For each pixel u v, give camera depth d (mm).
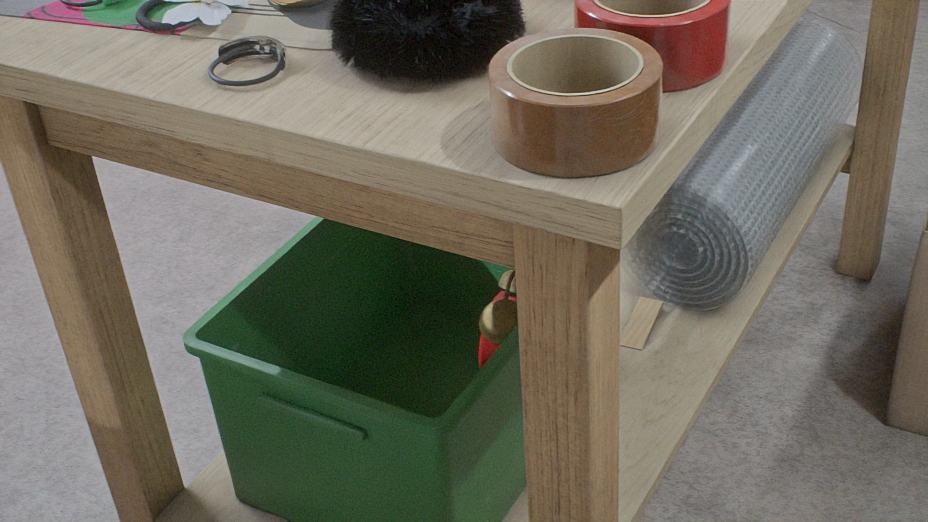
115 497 1294
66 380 1857
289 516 1261
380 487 1150
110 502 1641
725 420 1693
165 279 2059
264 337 1280
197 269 2077
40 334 1956
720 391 1742
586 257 788
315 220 1326
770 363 1784
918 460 1608
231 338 1230
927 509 1538
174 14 915
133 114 855
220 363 1150
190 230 2178
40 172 1039
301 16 928
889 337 1814
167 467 1283
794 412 1697
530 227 797
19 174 1056
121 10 960
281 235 2146
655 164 723
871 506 1548
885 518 1531
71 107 886
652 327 1483
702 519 1549
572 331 829
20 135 1024
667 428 1343
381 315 1488
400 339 1495
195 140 838
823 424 1674
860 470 1600
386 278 1477
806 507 1554
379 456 1123
